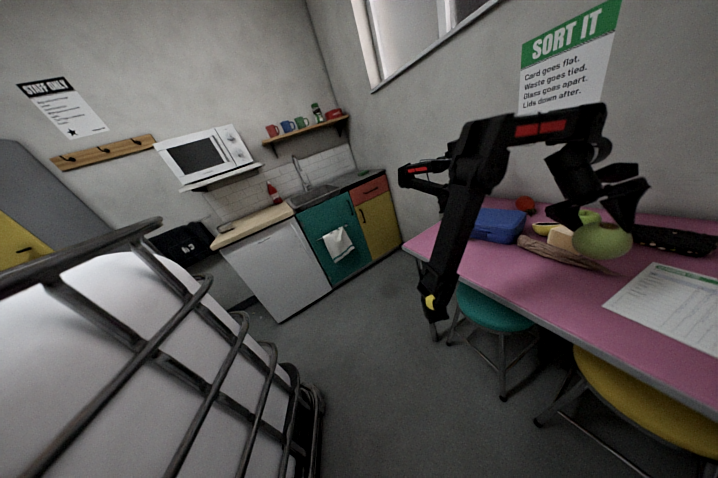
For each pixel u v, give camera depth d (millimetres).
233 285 1883
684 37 417
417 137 1186
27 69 1047
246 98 1516
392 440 834
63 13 1049
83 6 1071
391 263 1913
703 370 284
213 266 1752
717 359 289
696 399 267
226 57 1397
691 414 416
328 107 1817
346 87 1581
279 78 1578
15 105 1062
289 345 1434
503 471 681
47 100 1103
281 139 1637
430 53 886
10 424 257
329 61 1614
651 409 437
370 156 1769
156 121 1327
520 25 610
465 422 813
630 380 484
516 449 713
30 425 270
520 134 330
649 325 346
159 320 455
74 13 1065
